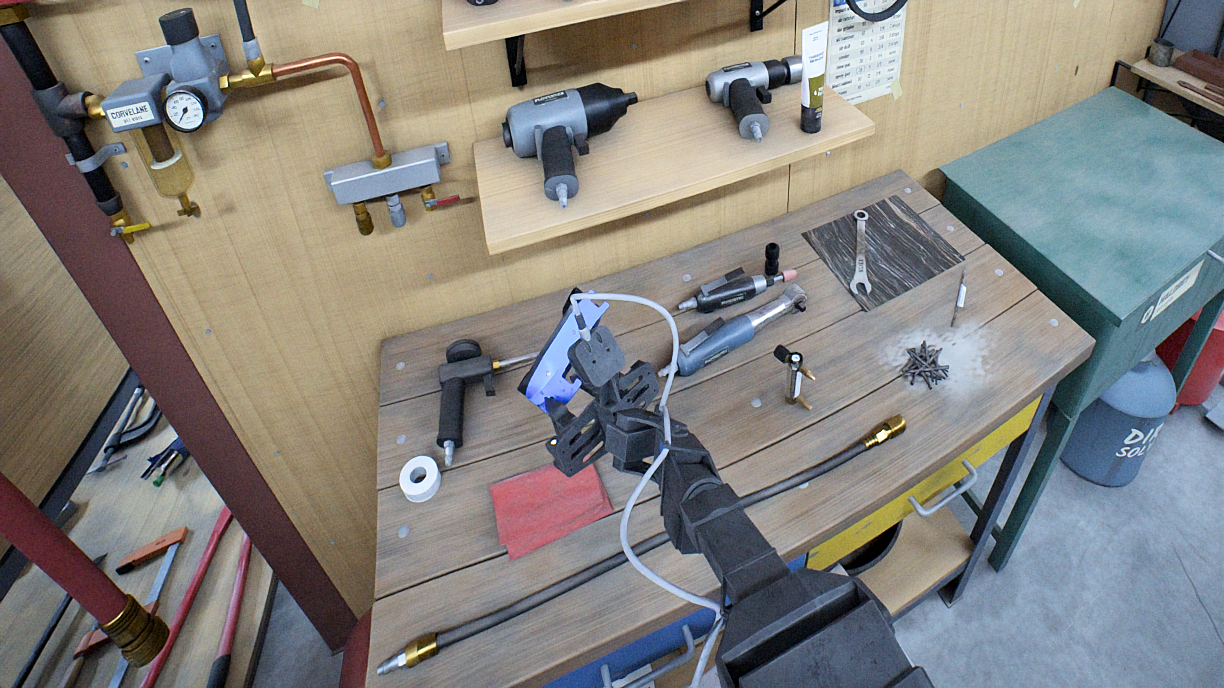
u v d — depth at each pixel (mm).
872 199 1242
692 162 840
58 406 730
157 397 819
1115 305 919
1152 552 1279
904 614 1107
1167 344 1537
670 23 973
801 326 965
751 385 870
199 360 824
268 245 816
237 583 1114
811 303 1008
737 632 295
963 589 1229
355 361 944
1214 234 1034
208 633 1063
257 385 881
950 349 888
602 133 915
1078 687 1088
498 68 882
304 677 1152
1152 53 1556
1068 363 831
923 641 1176
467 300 995
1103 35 1550
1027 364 841
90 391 782
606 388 590
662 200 788
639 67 977
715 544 386
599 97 877
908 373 859
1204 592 1209
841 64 1149
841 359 899
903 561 1162
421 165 830
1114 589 1223
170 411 836
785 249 1131
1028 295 969
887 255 1092
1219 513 1340
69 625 1092
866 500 692
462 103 877
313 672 1159
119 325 759
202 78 630
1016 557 1305
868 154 1271
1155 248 1022
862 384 853
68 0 609
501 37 629
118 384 834
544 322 994
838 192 1272
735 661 281
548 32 895
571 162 789
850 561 1175
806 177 1216
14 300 697
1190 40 1610
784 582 324
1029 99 1476
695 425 814
